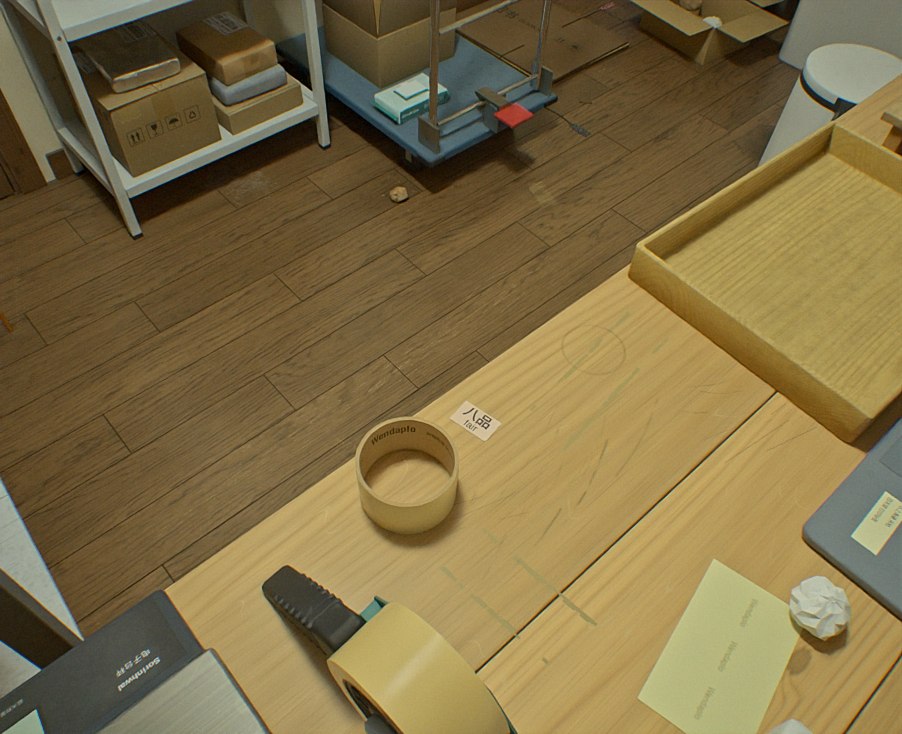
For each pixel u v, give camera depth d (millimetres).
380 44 2000
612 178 2121
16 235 1905
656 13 2431
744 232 825
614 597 574
